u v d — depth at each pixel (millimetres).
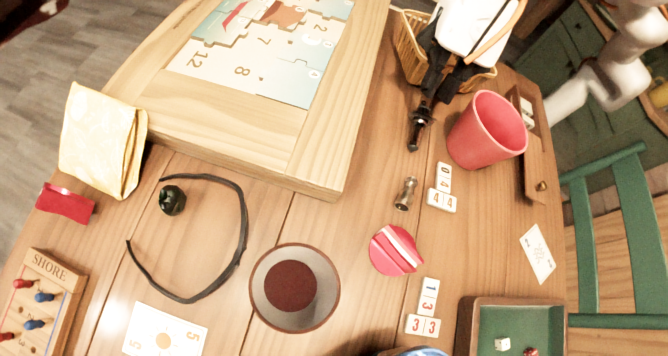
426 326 282
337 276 206
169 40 318
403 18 405
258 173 297
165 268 251
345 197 336
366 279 300
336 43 392
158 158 297
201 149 277
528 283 345
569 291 919
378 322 281
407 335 281
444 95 352
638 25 301
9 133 828
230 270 232
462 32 269
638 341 564
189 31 332
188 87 294
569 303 901
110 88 268
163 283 244
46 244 216
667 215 569
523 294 335
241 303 258
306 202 322
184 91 291
